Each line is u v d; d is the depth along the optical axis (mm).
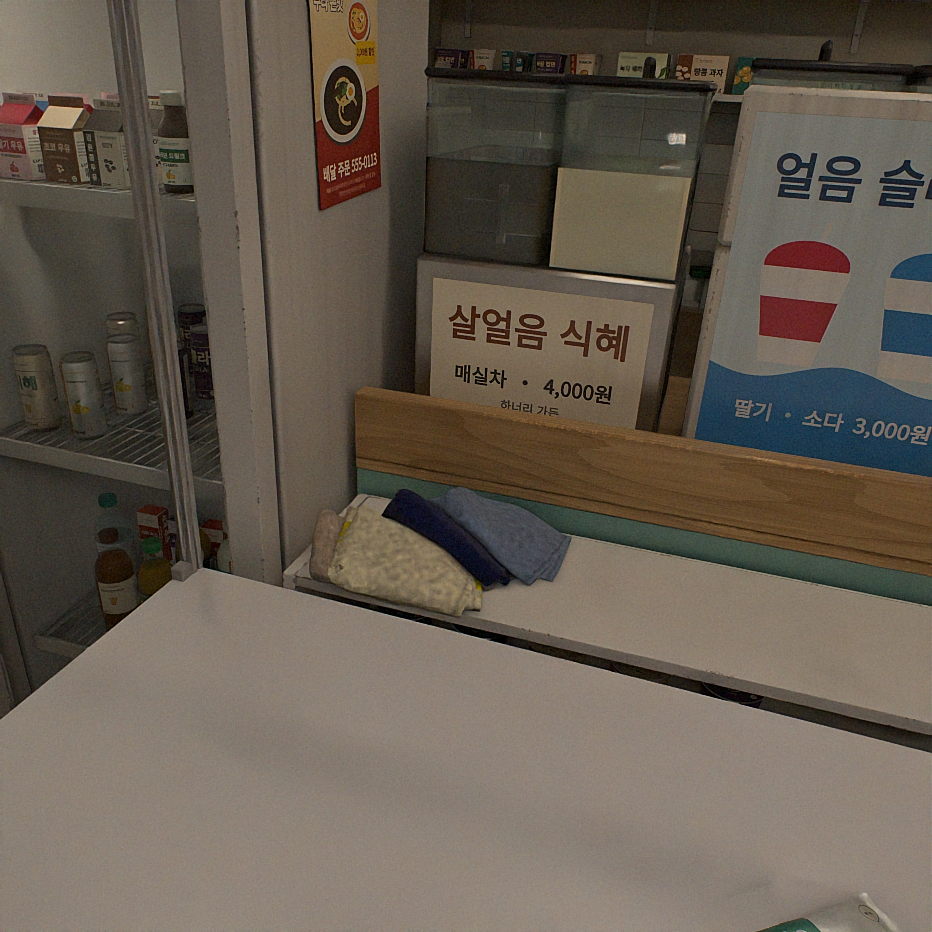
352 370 1239
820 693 909
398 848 672
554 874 657
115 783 718
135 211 824
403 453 1240
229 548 1085
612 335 1190
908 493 1030
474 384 1292
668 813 717
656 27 2734
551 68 2692
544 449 1163
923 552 1056
